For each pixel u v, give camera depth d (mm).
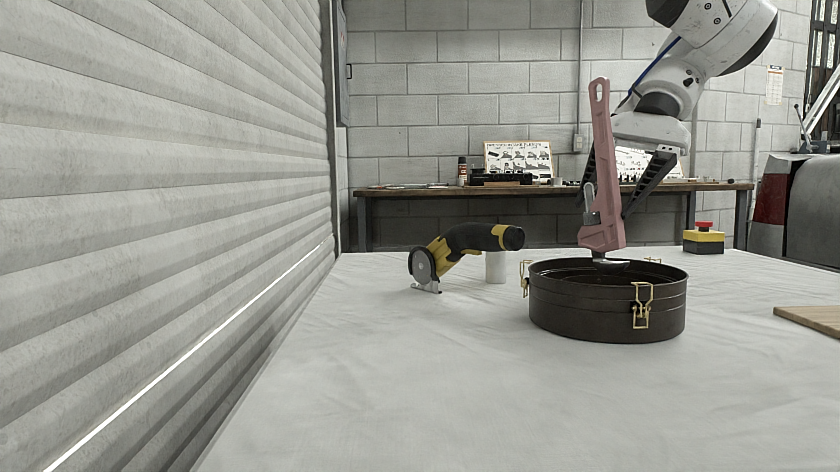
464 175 3505
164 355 801
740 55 751
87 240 620
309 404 514
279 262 1495
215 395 977
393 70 3548
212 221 1018
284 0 1717
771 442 434
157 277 790
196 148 946
